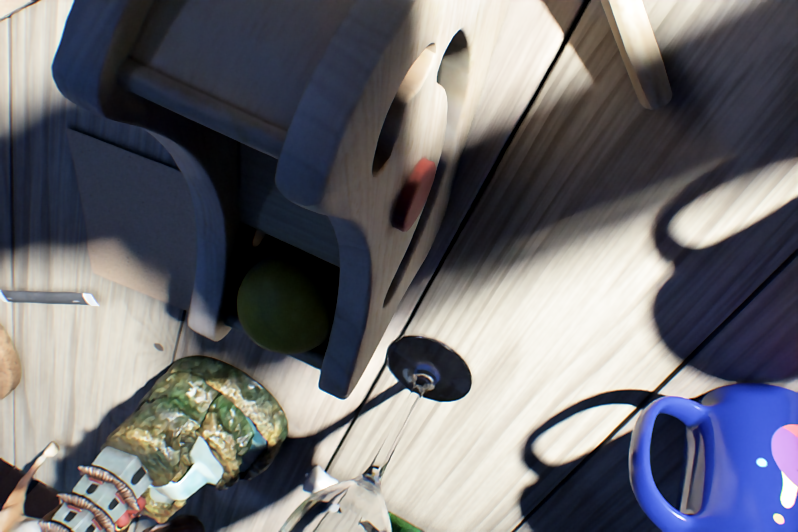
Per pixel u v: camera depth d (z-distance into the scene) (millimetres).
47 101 471
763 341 394
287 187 201
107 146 471
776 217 353
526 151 377
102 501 498
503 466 526
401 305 469
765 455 371
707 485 370
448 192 392
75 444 726
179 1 212
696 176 355
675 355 419
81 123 472
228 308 360
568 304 424
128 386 633
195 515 726
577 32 335
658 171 360
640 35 305
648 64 313
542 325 440
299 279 329
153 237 508
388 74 210
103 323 592
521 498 540
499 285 433
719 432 393
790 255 362
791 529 341
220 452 532
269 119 207
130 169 475
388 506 604
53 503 2602
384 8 203
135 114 225
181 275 517
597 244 395
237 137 207
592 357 441
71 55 204
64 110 471
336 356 342
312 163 197
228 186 305
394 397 523
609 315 419
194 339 563
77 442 722
